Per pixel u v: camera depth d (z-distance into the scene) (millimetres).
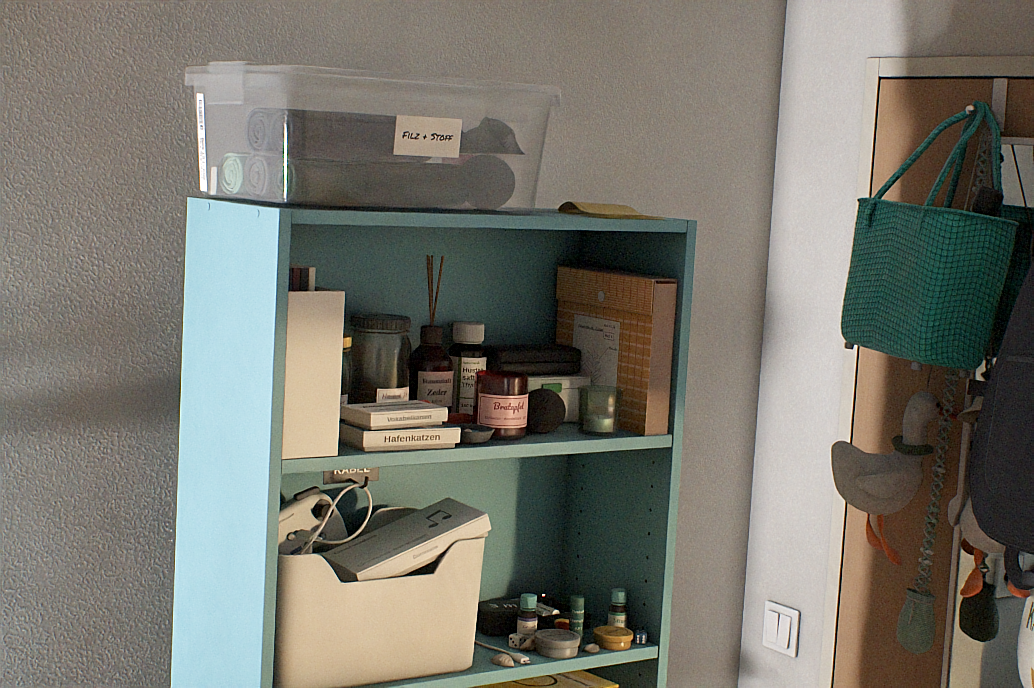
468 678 2143
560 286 2402
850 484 2625
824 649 2911
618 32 2767
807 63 2927
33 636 2331
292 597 2002
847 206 2859
